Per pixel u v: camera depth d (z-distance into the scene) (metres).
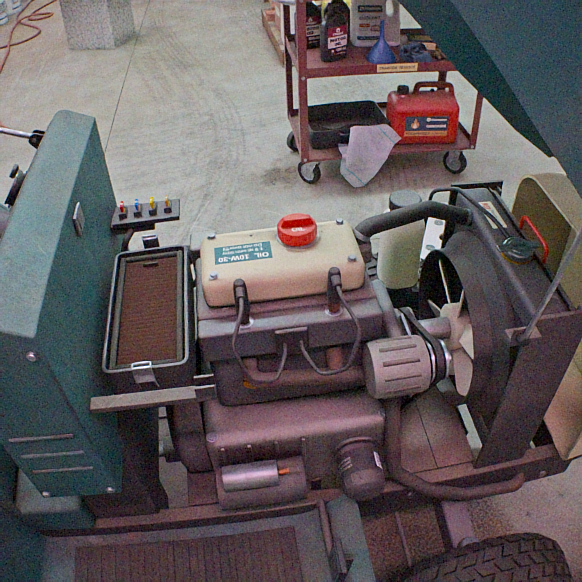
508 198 2.342
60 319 0.627
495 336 0.872
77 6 3.701
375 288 1.000
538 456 1.067
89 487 0.750
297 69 2.028
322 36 2.053
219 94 3.147
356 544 0.926
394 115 2.275
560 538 1.290
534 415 0.950
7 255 0.595
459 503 1.104
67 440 0.664
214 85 3.247
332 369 0.870
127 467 0.870
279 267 0.820
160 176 2.525
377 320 0.834
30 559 0.903
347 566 0.833
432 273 1.111
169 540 0.991
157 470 1.056
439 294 1.173
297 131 2.466
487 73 0.922
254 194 2.391
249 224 2.241
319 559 0.958
